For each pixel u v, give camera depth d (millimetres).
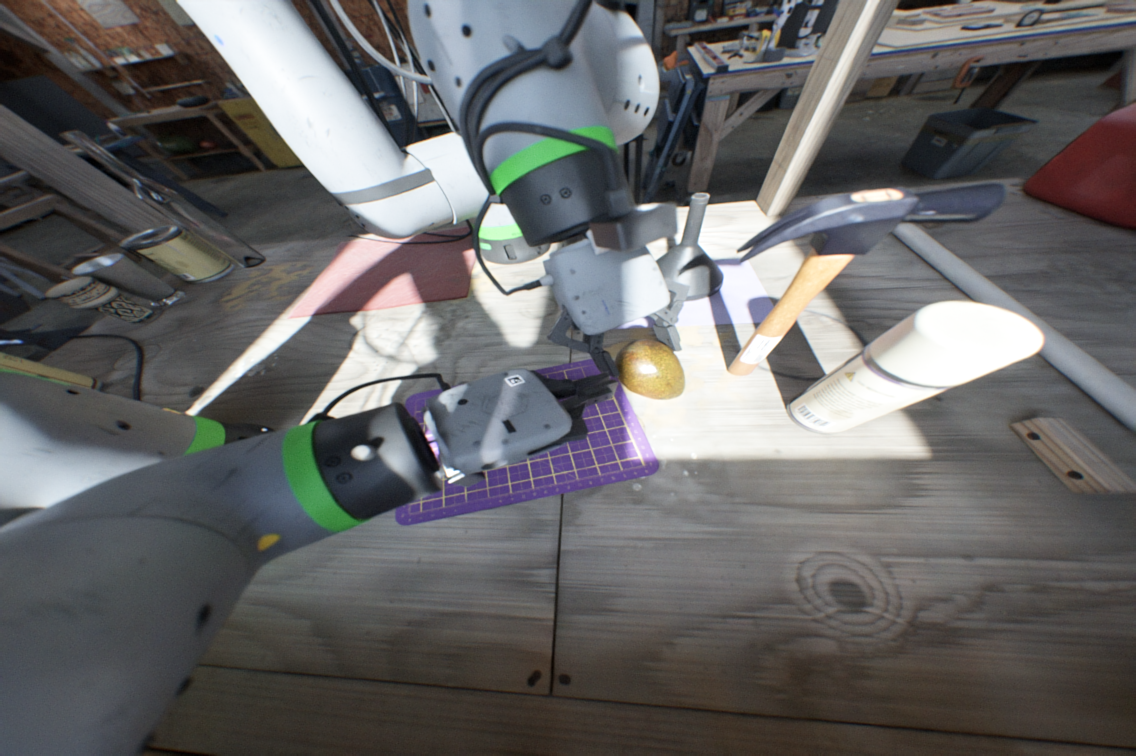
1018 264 496
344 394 274
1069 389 360
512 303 575
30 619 93
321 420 232
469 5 172
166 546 133
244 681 276
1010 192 627
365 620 294
